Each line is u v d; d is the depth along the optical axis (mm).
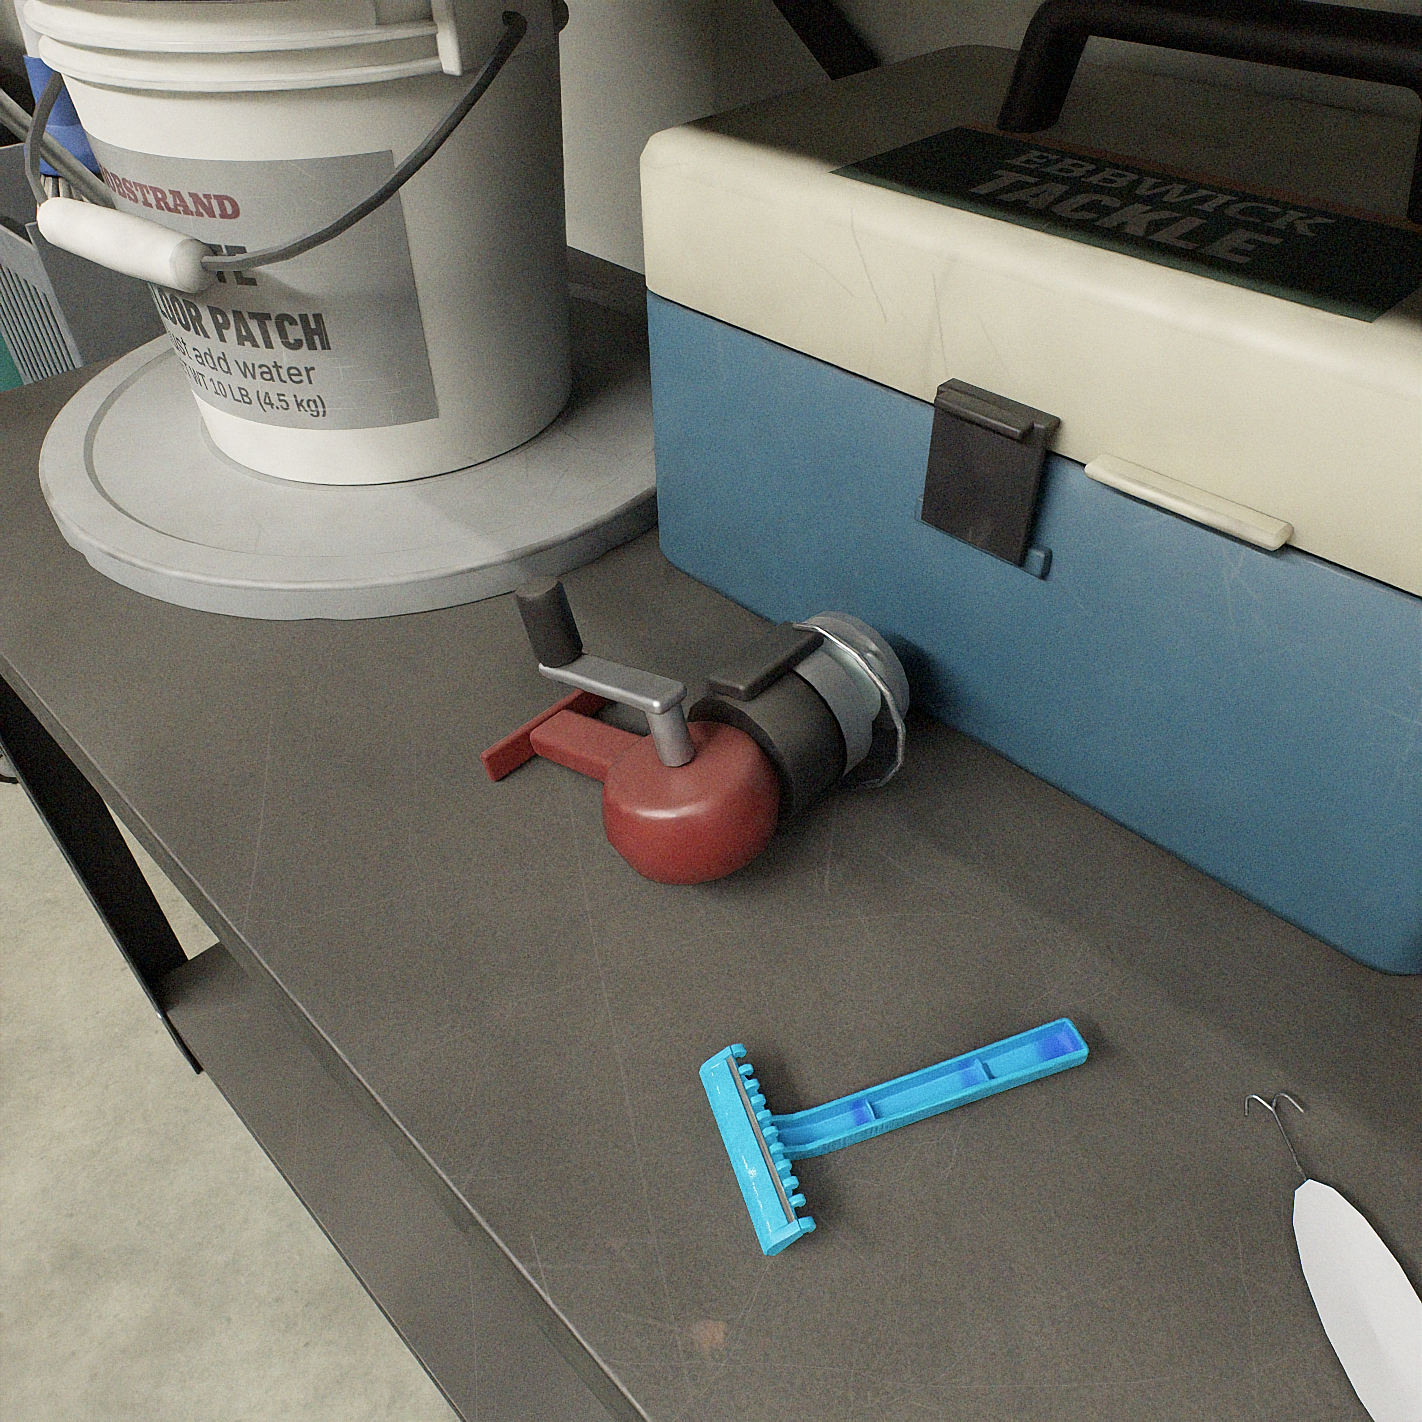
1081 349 275
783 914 325
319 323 423
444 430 467
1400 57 267
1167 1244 254
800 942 317
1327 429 243
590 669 319
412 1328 655
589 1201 263
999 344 291
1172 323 256
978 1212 260
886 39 508
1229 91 377
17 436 545
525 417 492
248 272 410
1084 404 282
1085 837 345
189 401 538
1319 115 355
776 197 321
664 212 355
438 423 463
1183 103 367
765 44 556
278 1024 808
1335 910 301
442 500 468
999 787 361
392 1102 283
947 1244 255
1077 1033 282
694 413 392
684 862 300
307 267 408
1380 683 262
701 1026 298
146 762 375
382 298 421
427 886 334
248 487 478
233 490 477
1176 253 268
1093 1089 283
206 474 487
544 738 361
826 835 347
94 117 396
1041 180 310
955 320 297
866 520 357
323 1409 696
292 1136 745
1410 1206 260
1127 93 377
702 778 303
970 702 363
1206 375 256
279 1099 764
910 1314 244
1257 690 286
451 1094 284
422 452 469
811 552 383
